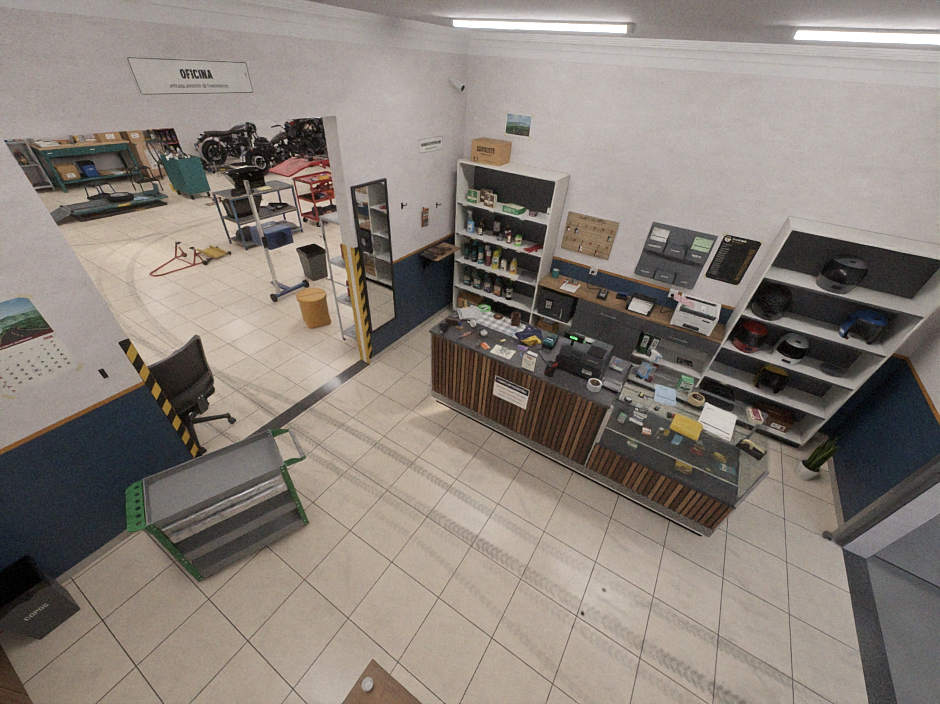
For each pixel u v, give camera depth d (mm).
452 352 3286
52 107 1648
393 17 2779
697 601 2556
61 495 2223
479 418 3557
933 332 2967
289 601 2409
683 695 2163
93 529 2445
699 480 2707
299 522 2675
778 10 1431
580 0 1545
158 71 1889
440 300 5092
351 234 3358
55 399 2033
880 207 2777
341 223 3354
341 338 4650
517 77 3612
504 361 3002
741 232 3296
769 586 2662
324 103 2683
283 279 5738
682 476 2726
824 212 2951
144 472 2586
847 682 2257
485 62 3694
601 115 3407
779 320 3270
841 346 3323
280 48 2315
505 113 3833
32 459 2046
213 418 3400
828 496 3281
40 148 7633
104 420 2266
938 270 2767
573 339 2834
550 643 2319
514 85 3660
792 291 3310
